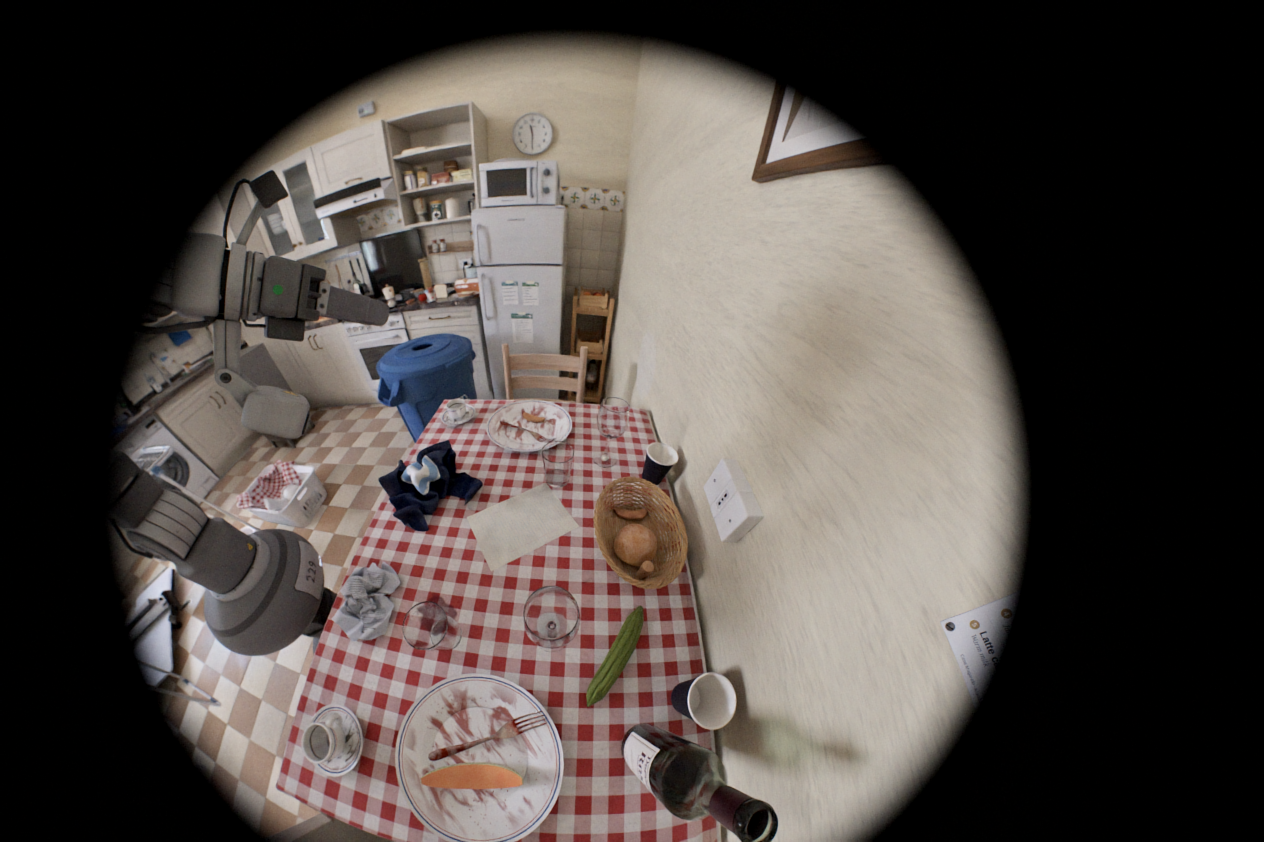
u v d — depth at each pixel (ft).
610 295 6.191
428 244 5.031
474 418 2.615
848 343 0.578
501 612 1.437
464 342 4.352
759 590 1.014
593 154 3.539
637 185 3.078
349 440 6.087
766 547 1.009
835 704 0.513
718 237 1.237
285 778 0.656
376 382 6.364
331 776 0.712
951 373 0.292
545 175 3.096
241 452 5.616
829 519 0.692
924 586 0.356
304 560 1.535
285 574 1.348
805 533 0.796
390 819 0.677
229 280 0.311
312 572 1.562
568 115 2.900
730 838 0.657
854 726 0.426
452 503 1.917
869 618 0.491
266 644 1.144
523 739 1.005
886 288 0.405
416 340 4.412
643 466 2.259
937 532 0.343
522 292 4.645
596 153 3.518
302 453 5.731
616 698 1.161
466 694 1.098
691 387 1.847
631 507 1.950
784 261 0.777
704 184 1.245
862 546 0.556
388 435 6.223
